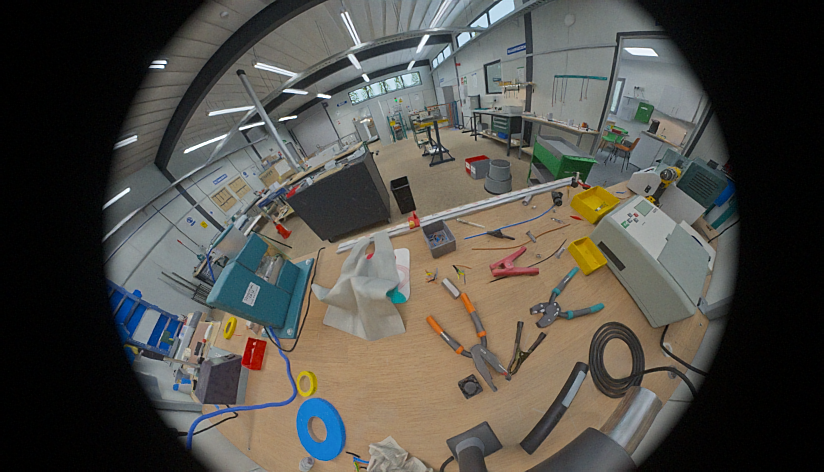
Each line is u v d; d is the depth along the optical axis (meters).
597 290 0.207
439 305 0.304
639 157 1.365
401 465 0.093
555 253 0.302
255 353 0.235
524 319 0.236
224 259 2.307
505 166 1.591
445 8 1.022
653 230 0.133
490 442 0.103
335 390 0.203
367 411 0.173
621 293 0.174
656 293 0.096
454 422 0.144
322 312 0.343
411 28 2.028
